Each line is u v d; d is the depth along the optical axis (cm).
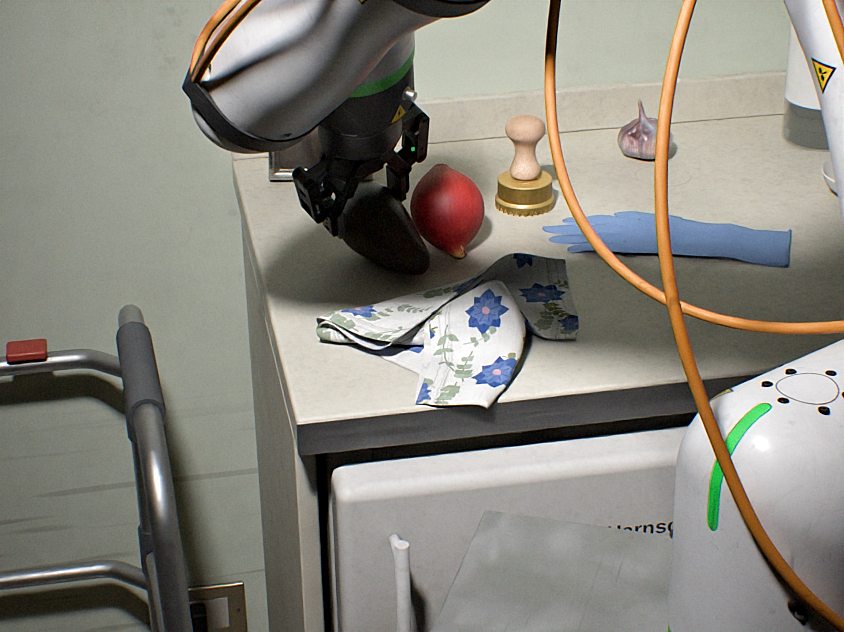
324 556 156.3
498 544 126.0
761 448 91.4
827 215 173.6
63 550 208.5
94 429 202.0
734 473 90.7
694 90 195.4
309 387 144.0
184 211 192.1
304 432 139.8
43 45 181.0
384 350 149.1
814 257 164.9
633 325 153.0
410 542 143.0
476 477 141.9
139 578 201.2
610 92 193.6
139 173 189.2
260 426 185.6
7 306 193.2
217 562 213.4
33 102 183.5
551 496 143.6
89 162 187.6
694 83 195.1
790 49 186.6
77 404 200.2
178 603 154.6
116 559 210.5
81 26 180.8
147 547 197.1
